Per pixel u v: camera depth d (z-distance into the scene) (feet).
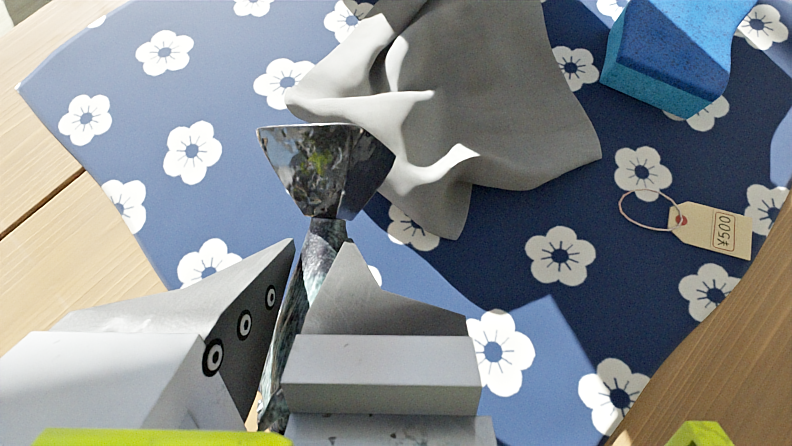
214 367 0.254
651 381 0.627
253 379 0.321
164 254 0.713
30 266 0.719
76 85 0.830
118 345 0.231
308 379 0.208
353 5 0.869
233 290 0.301
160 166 0.768
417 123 0.679
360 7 0.867
